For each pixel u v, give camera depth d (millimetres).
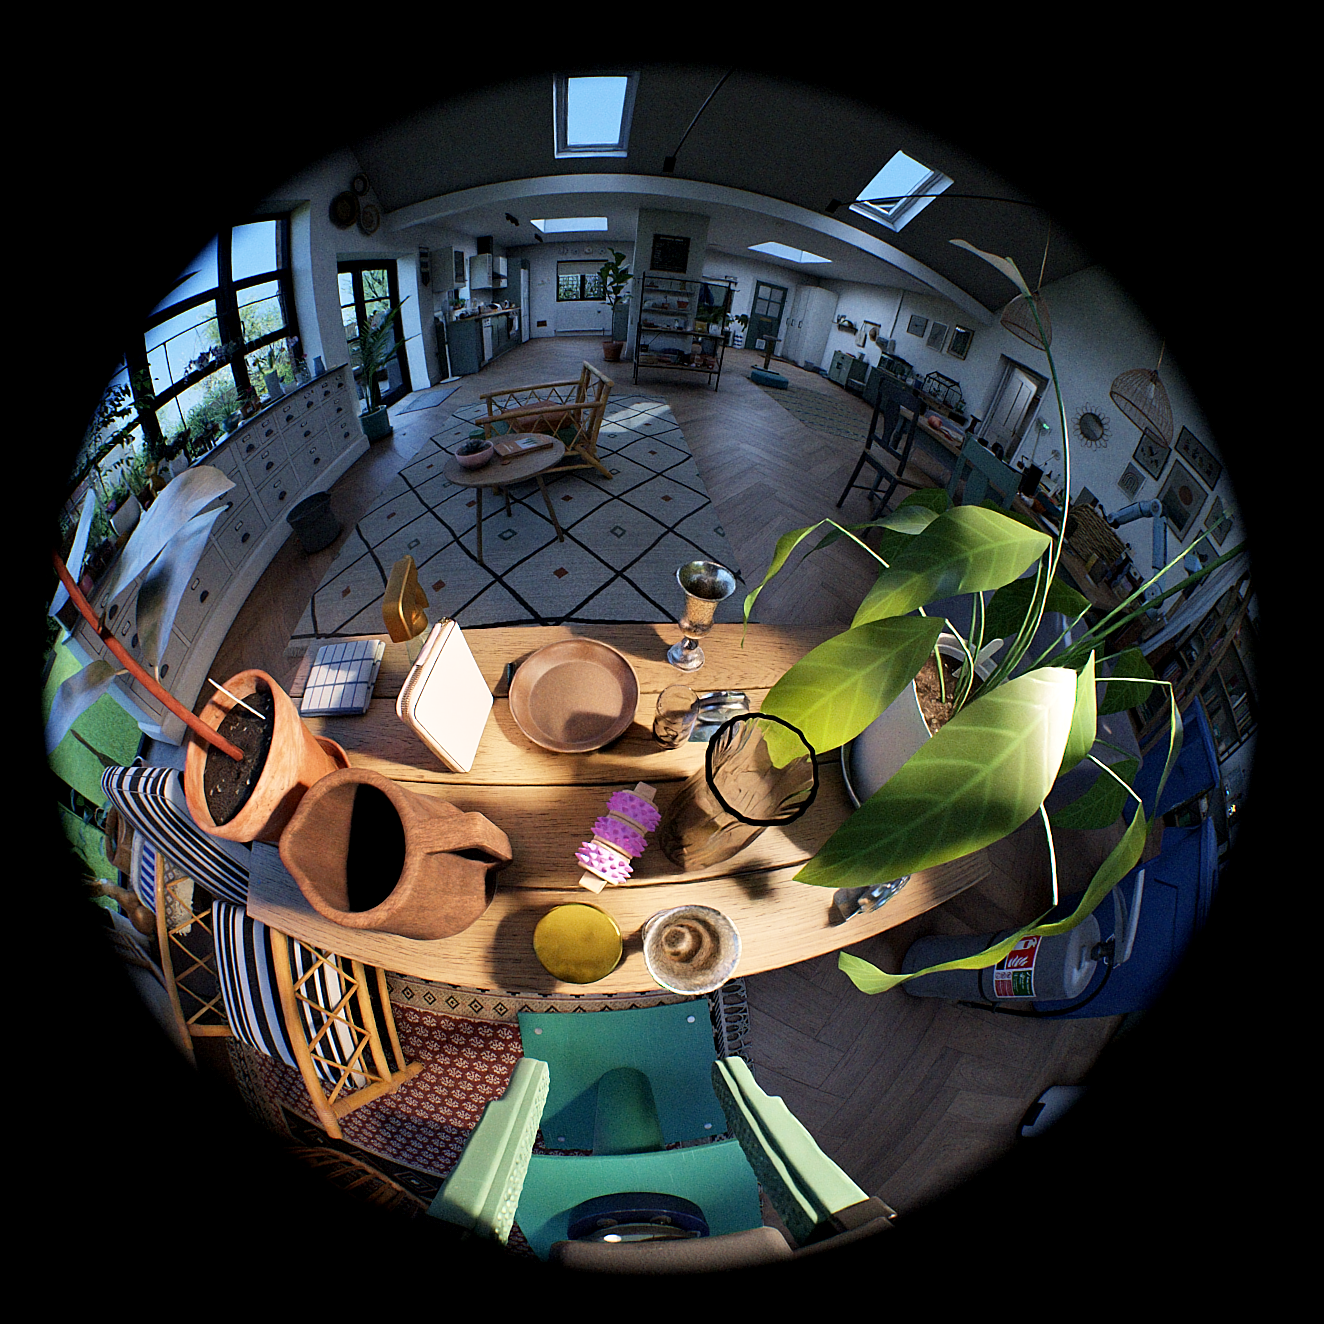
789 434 2906
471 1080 473
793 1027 643
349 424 2045
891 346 4239
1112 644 1680
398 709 258
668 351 4313
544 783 378
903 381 4055
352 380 2095
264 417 1102
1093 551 900
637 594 1466
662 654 487
